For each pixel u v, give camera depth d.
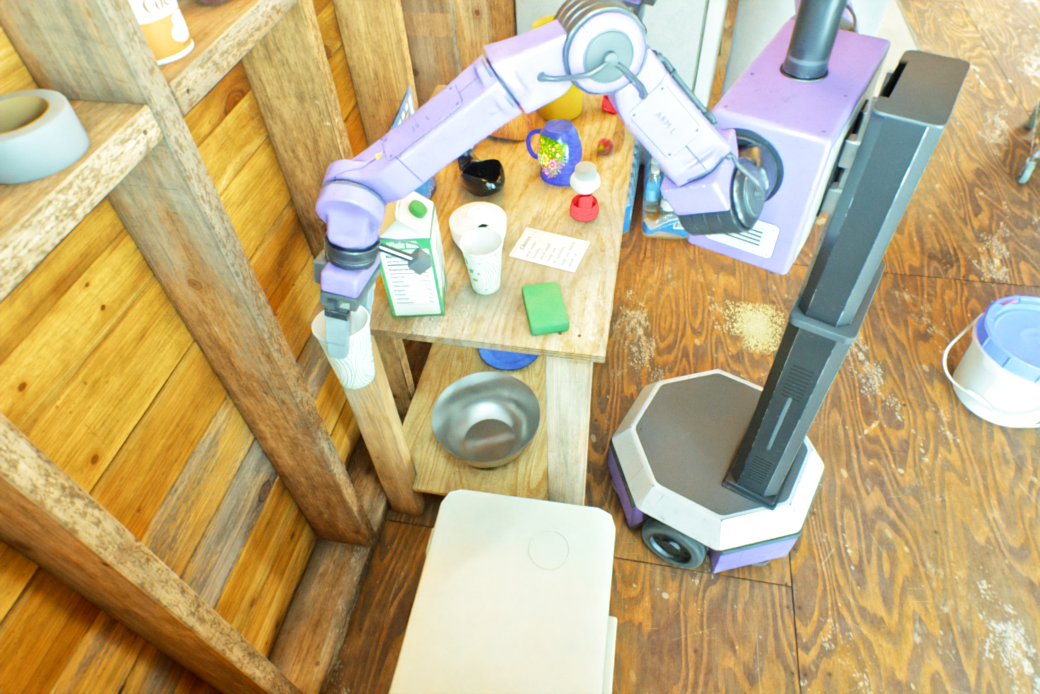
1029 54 3.410
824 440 1.938
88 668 1.003
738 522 1.529
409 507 1.799
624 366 2.154
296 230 1.468
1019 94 3.157
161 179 0.887
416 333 1.206
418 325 1.219
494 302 1.250
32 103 0.727
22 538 0.808
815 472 1.635
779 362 1.245
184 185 0.887
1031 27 3.608
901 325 2.221
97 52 0.757
